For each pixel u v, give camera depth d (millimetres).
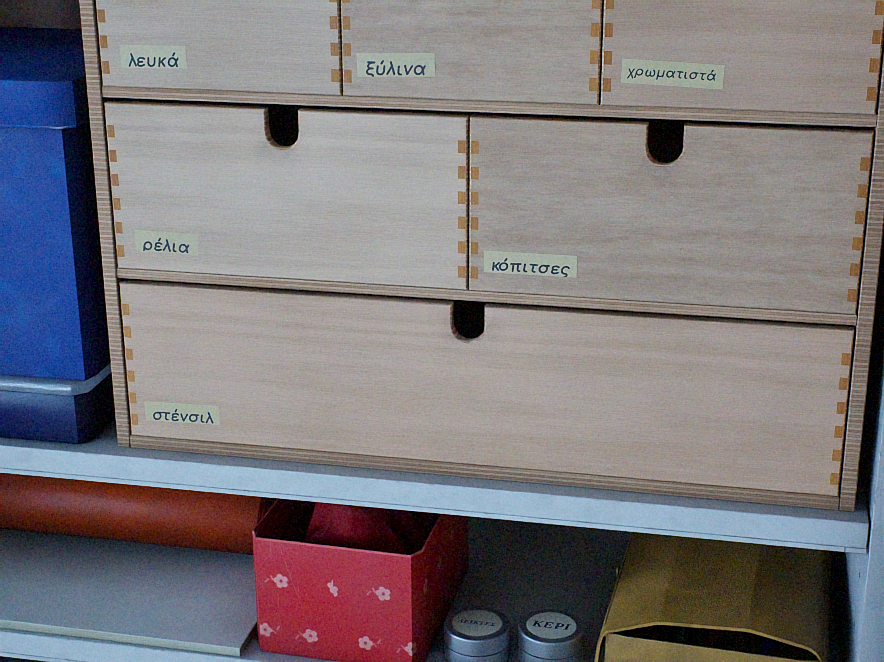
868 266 746
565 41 740
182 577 974
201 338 840
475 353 807
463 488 823
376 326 814
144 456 862
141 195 817
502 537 1037
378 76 766
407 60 760
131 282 839
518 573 989
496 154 767
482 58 752
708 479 803
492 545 1026
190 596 951
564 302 787
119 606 940
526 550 1019
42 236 838
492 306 798
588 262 776
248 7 769
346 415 837
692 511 798
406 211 788
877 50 710
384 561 857
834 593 963
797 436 784
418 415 827
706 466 801
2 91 809
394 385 824
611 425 805
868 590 790
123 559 998
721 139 740
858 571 835
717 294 767
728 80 730
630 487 814
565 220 771
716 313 772
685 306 774
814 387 773
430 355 813
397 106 770
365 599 869
